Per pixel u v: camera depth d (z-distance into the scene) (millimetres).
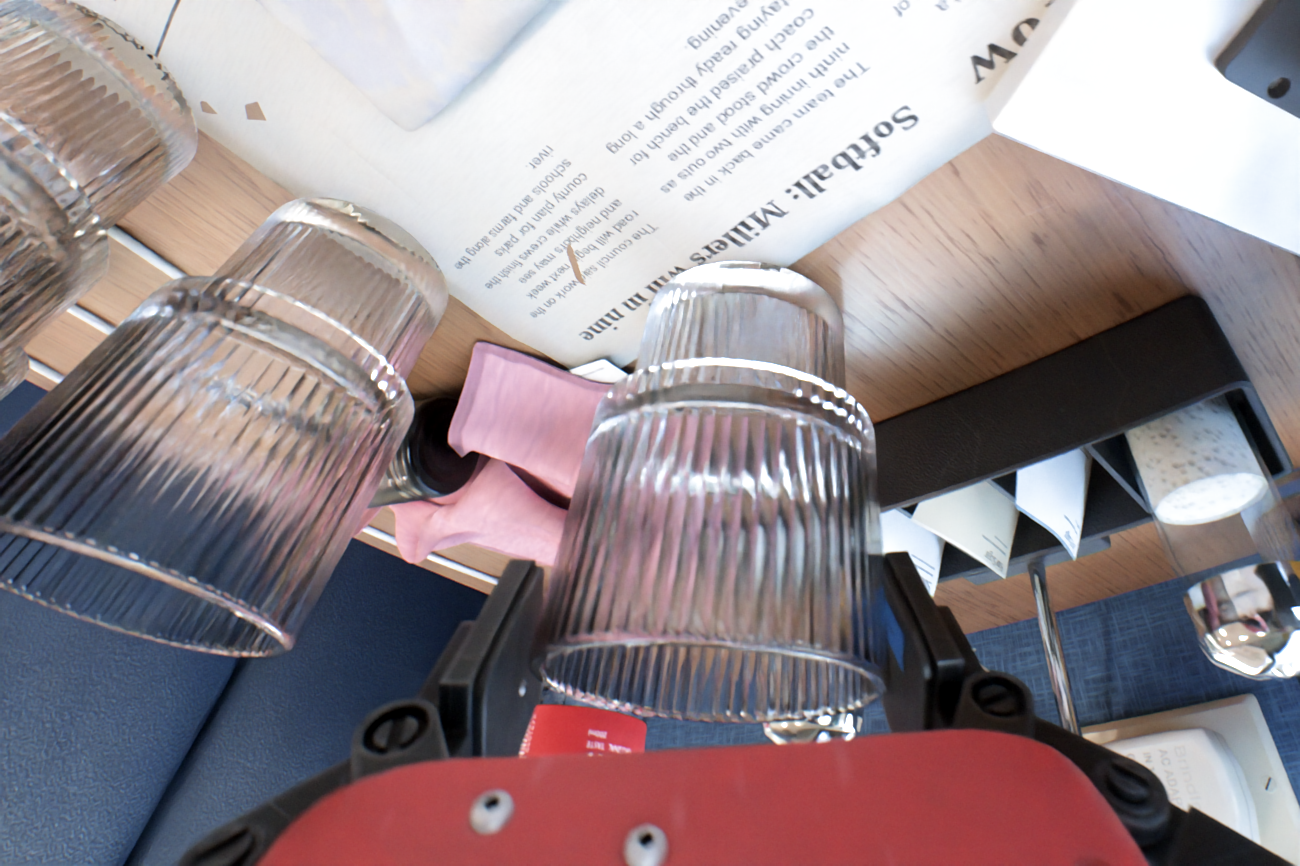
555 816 59
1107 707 307
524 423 211
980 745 71
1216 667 291
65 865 345
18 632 384
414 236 180
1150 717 290
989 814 62
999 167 164
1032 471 194
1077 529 213
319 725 487
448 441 208
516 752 105
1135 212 172
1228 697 279
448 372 220
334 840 55
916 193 169
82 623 411
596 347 206
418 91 143
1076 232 176
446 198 172
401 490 197
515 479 221
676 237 178
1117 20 127
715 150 160
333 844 54
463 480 211
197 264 193
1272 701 268
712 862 56
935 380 214
